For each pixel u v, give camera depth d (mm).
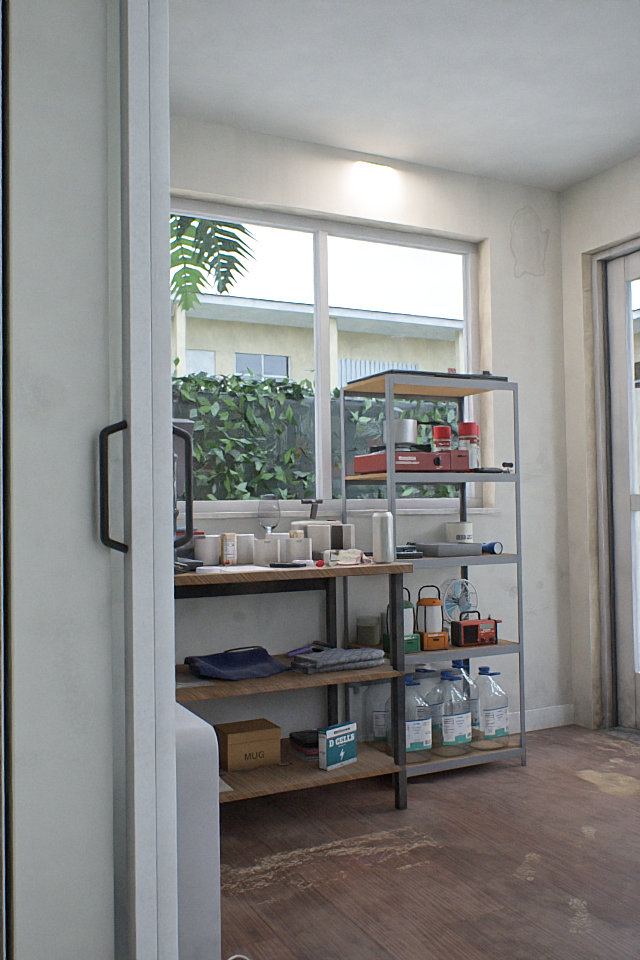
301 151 3243
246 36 2522
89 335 1360
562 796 2810
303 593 3186
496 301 3636
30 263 1323
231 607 3058
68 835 1320
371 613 3314
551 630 3712
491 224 3638
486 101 2951
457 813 2670
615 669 3653
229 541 2755
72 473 1341
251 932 1937
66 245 1348
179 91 2848
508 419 3644
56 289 1339
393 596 2739
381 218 3393
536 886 2149
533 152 3385
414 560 2960
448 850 2384
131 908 1332
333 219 3369
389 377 2938
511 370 3660
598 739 3486
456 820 2611
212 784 1712
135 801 1317
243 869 2278
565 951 1832
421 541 3427
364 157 3367
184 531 2513
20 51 1326
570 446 3760
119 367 1459
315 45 2577
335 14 2416
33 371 1320
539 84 2837
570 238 3758
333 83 2811
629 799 2770
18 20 1326
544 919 1976
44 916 1300
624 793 2829
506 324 3656
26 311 1318
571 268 3753
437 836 2486
